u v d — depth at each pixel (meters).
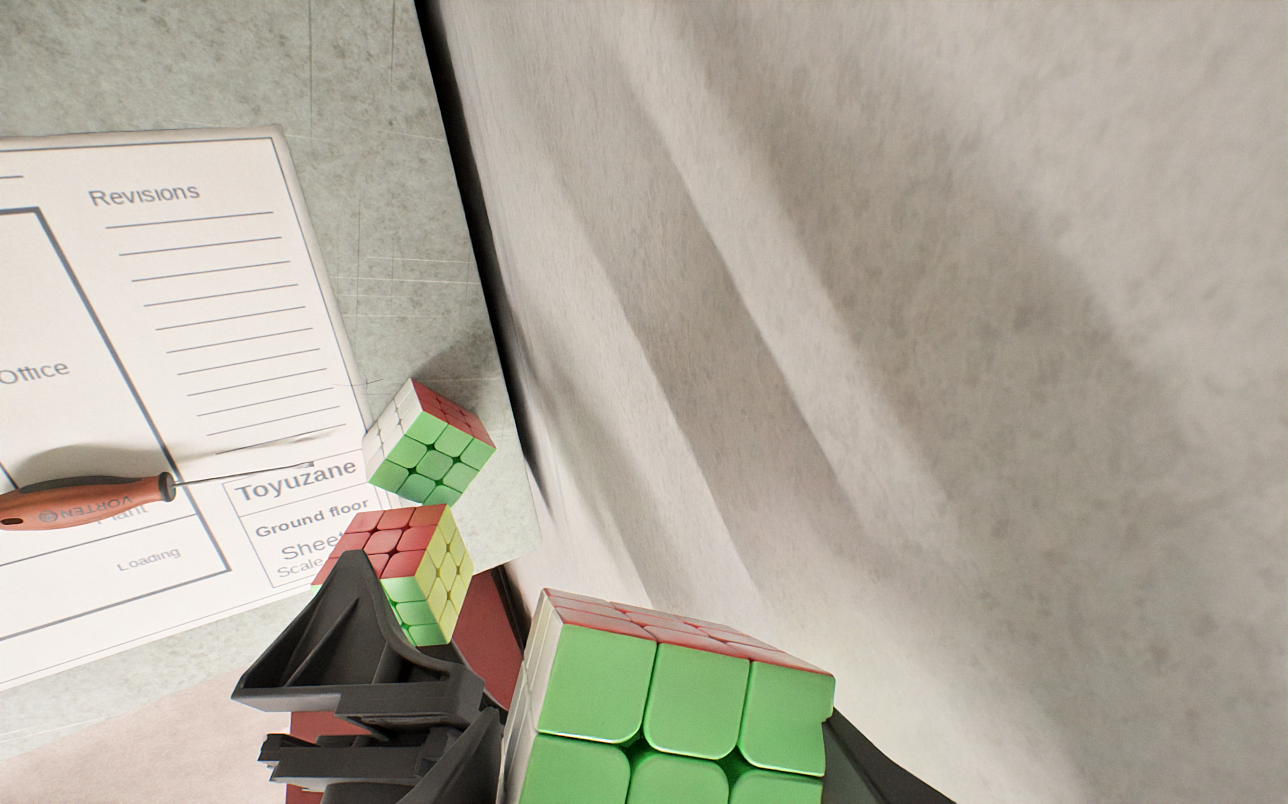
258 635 0.398
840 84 0.093
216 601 0.374
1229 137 0.055
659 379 0.196
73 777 1.267
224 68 0.271
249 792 1.500
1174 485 0.067
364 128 0.306
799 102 0.102
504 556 0.468
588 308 0.242
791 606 0.161
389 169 0.319
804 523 0.142
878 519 0.116
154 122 0.268
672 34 0.130
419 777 0.202
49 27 0.241
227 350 0.319
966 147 0.078
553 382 0.342
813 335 0.117
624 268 0.195
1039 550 0.086
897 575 0.116
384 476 0.333
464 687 0.208
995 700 0.103
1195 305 0.061
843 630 0.140
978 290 0.082
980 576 0.097
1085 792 0.091
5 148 0.249
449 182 0.335
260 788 1.511
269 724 1.442
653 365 0.197
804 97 0.100
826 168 0.101
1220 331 0.060
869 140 0.091
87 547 0.327
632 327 0.204
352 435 0.370
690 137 0.136
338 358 0.347
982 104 0.074
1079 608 0.083
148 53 0.258
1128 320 0.067
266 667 0.236
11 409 0.286
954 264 0.084
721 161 0.128
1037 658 0.092
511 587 1.476
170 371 0.311
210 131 0.278
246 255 0.305
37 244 0.266
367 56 0.294
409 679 0.227
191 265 0.296
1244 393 0.059
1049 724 0.094
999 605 0.096
